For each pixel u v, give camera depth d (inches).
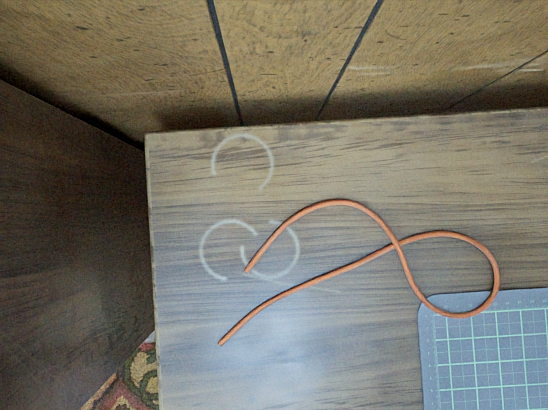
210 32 14.62
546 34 16.80
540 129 22.78
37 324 16.91
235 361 22.32
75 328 20.14
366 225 22.59
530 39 17.23
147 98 22.02
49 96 20.60
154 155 22.70
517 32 16.40
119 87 19.93
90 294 22.07
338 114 28.70
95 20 13.22
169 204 22.61
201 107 24.53
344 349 22.36
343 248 22.54
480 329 22.31
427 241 22.56
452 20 14.93
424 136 22.76
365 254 22.53
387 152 22.72
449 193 22.65
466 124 22.78
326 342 22.37
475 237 22.57
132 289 28.86
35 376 16.52
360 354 22.35
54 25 13.37
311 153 22.71
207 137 22.73
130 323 28.00
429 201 22.64
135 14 13.00
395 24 14.95
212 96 22.43
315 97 23.97
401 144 22.74
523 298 22.37
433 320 22.32
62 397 18.50
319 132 22.75
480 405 22.17
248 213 22.60
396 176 22.68
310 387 22.28
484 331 22.31
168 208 22.60
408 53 17.92
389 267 22.51
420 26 15.26
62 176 19.84
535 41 17.49
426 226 22.59
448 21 14.99
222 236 22.55
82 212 21.76
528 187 22.67
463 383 22.21
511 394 22.20
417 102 26.75
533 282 22.50
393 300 22.45
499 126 22.78
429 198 22.64
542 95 27.07
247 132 22.75
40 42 14.53
